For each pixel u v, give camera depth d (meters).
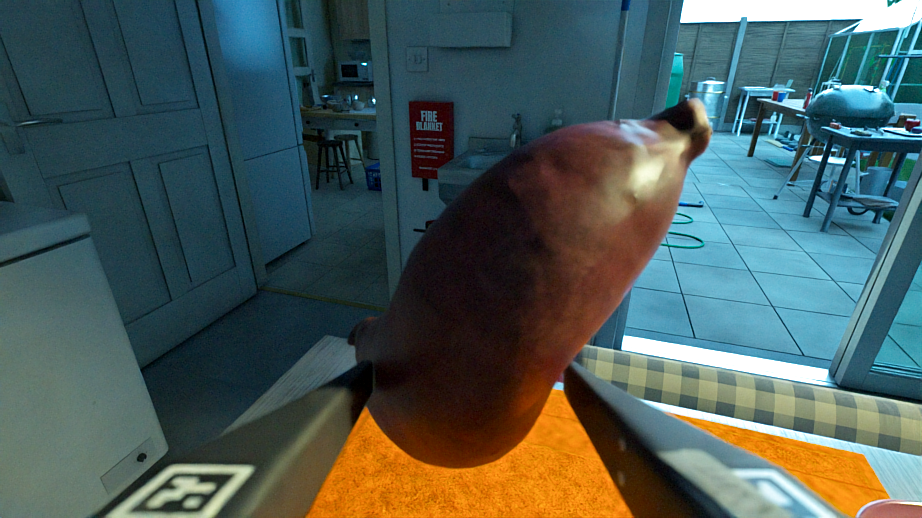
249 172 2.486
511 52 1.557
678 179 0.137
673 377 0.446
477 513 0.300
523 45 1.536
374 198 4.106
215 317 2.166
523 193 0.122
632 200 0.122
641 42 1.425
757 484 0.072
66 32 1.438
